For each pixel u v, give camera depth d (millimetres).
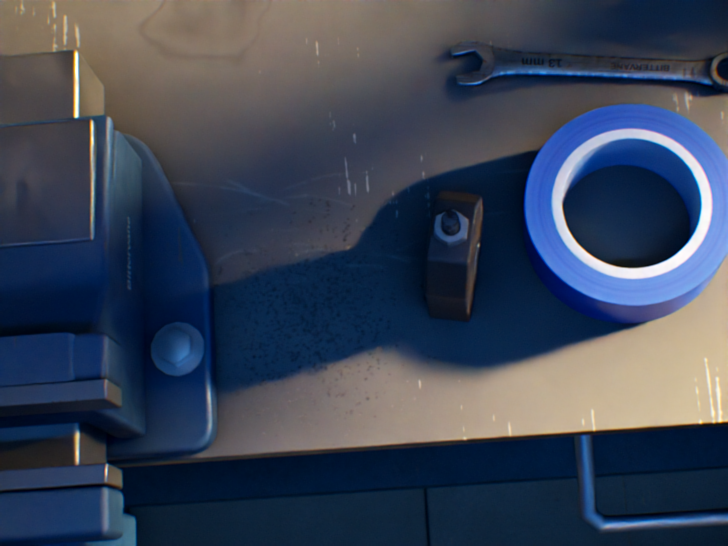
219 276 813
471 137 820
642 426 766
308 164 826
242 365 798
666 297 737
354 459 1490
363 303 800
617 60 817
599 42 827
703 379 769
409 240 807
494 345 786
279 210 820
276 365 796
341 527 1657
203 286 794
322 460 1493
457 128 822
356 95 834
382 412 782
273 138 832
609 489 1637
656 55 821
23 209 730
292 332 800
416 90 831
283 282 808
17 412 663
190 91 846
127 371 742
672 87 815
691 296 761
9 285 719
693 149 757
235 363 799
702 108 809
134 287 772
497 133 818
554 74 819
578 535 1627
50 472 634
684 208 795
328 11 850
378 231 810
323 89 837
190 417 775
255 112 838
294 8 853
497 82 827
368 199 816
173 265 799
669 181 799
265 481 1494
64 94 768
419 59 836
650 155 781
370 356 792
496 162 814
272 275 810
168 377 782
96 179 736
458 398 780
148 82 850
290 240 815
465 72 831
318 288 805
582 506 851
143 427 767
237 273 813
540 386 777
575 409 772
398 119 827
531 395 776
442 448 1483
